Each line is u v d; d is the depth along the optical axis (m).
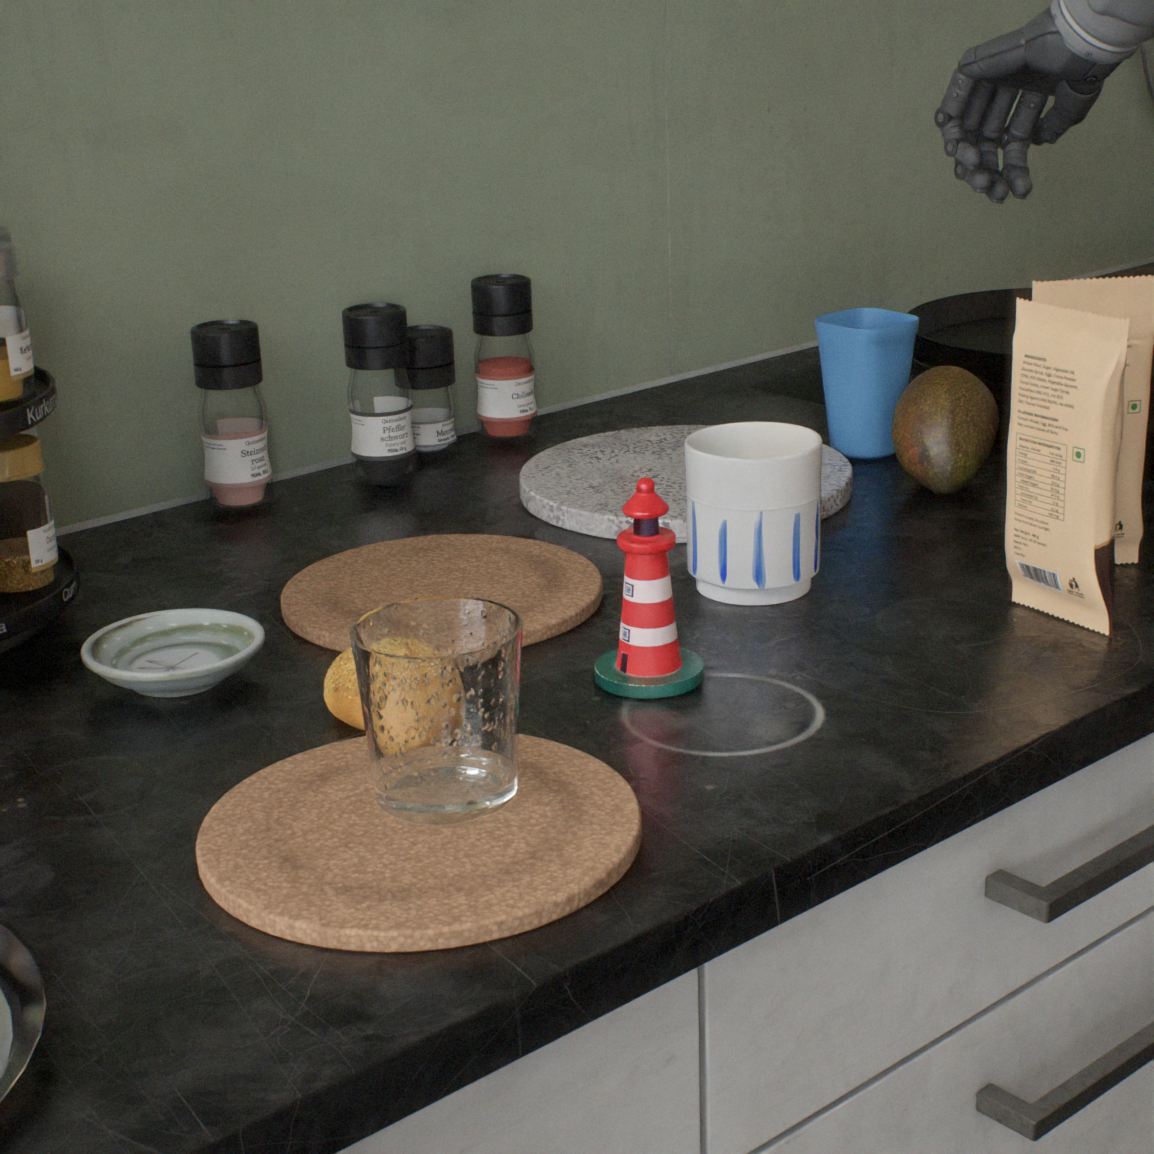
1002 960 0.993
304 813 0.856
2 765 0.938
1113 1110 1.112
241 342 1.265
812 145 1.670
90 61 1.216
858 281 1.752
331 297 1.378
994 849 0.963
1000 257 1.884
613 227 1.540
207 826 0.847
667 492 1.272
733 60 1.584
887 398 1.364
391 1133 0.731
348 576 1.152
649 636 0.992
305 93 1.324
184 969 0.753
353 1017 0.718
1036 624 1.072
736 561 1.099
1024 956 1.006
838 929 0.891
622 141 1.525
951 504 1.282
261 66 1.297
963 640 1.053
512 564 1.164
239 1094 0.674
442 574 1.151
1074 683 0.992
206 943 0.772
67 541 1.264
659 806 0.874
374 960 0.755
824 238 1.708
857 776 0.897
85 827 0.872
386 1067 0.694
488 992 0.731
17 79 1.187
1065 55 1.136
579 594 1.111
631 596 0.990
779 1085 0.889
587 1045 0.794
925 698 0.980
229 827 0.846
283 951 0.764
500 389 1.432
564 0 1.454
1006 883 0.956
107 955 0.765
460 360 1.469
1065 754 0.949
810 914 0.874
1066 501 1.035
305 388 1.381
